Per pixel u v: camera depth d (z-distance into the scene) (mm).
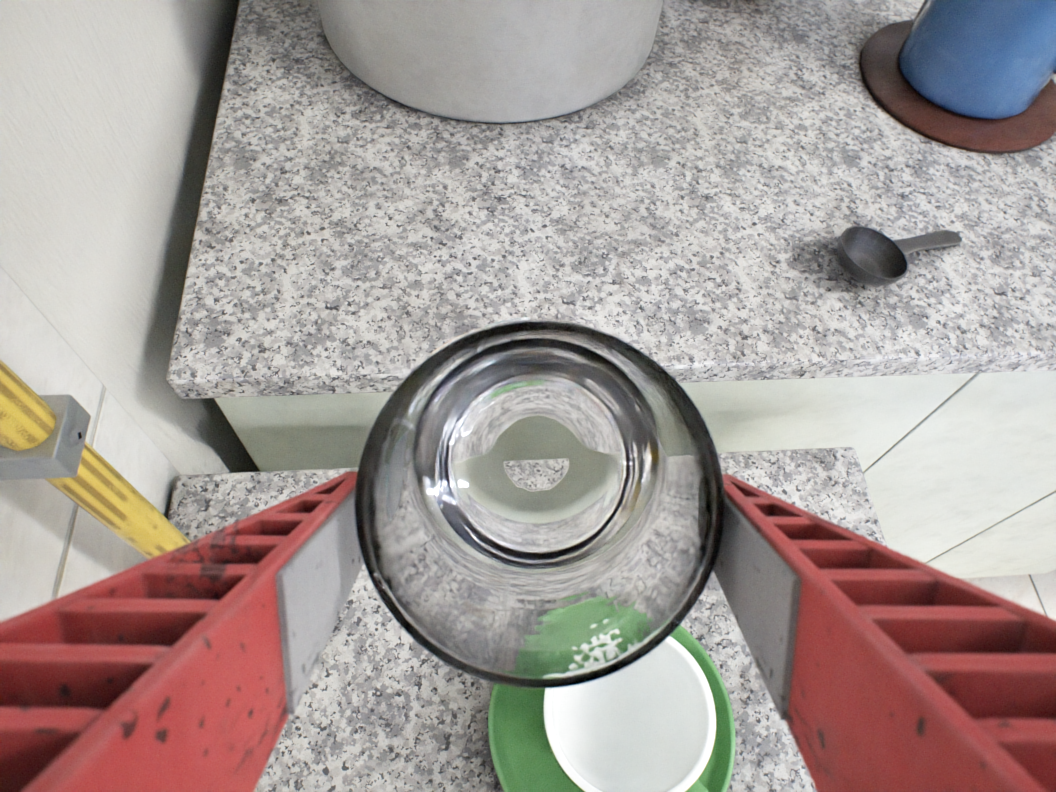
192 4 600
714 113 596
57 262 382
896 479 781
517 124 573
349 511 125
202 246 492
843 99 616
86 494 306
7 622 76
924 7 602
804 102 610
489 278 495
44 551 347
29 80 362
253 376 446
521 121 569
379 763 418
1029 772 58
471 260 502
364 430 589
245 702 83
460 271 497
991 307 513
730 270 513
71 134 400
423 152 551
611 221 529
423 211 521
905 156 585
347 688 436
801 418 632
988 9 540
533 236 517
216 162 531
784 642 95
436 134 561
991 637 79
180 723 68
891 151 587
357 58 563
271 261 490
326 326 467
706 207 542
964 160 588
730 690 451
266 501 491
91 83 425
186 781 69
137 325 475
